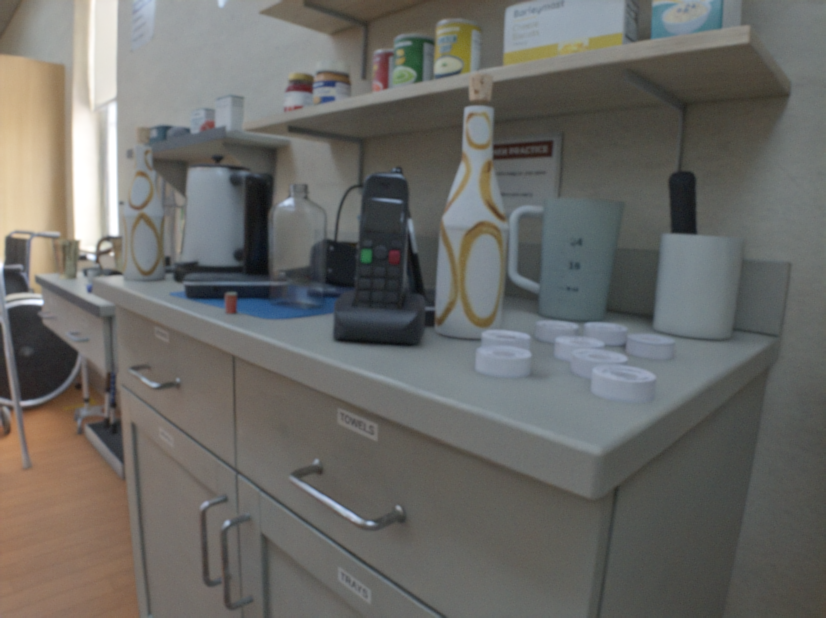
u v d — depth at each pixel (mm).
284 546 652
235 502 736
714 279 626
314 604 630
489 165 582
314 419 579
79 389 2921
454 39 827
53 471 2059
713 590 676
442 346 555
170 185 1917
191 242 989
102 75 2984
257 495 688
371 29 1204
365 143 1249
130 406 1037
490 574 423
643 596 446
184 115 1940
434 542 465
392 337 540
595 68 618
